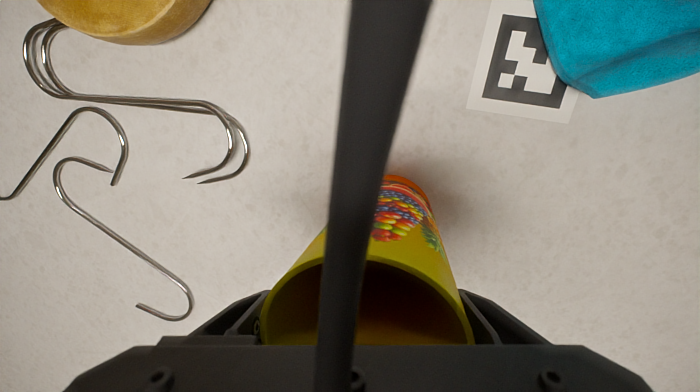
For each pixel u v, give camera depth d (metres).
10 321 0.339
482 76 0.193
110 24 0.187
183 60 0.219
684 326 0.224
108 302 0.307
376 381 0.060
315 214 0.241
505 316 0.114
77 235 0.285
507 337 0.116
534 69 0.188
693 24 0.165
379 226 0.126
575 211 0.210
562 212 0.212
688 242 0.205
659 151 0.191
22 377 0.369
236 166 0.239
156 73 0.225
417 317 0.167
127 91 0.233
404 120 0.209
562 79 0.180
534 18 0.179
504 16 0.181
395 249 0.108
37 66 0.238
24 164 0.269
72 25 0.192
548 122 0.196
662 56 0.154
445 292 0.101
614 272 0.219
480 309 0.124
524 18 0.180
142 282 0.291
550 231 0.217
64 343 0.337
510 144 0.203
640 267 0.215
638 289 0.220
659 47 0.161
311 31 0.200
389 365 0.063
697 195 0.196
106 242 0.283
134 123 0.241
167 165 0.248
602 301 0.227
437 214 0.226
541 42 0.183
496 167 0.209
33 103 0.249
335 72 0.206
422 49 0.194
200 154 0.240
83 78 0.235
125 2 0.182
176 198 0.256
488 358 0.064
